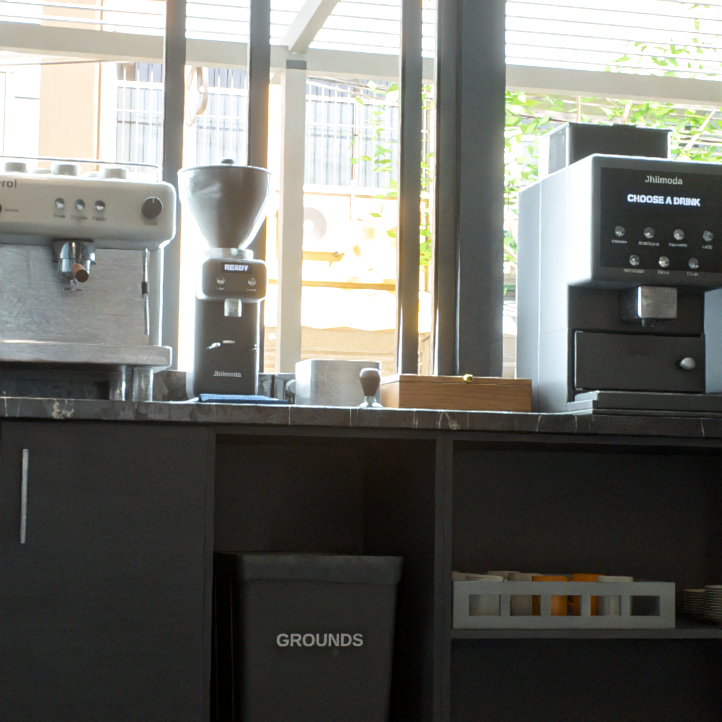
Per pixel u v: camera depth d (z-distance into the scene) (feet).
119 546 12.089
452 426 12.589
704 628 13.359
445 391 14.000
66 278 12.612
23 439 11.981
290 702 12.502
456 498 14.717
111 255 12.992
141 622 12.090
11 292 12.797
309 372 13.423
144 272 12.835
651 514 15.131
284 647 12.503
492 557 14.758
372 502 14.270
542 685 14.788
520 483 14.863
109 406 12.006
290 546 14.348
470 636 12.762
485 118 15.087
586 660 14.898
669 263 13.538
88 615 12.006
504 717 14.688
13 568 11.906
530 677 14.767
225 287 13.425
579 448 14.016
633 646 15.009
